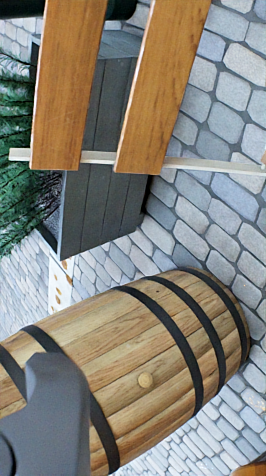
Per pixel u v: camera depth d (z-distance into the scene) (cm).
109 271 214.6
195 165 60.7
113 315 124.4
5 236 147.6
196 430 198.8
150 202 167.8
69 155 54.0
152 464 262.2
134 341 117.7
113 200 153.2
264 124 111.9
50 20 39.8
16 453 8.6
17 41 219.4
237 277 141.7
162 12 41.3
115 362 111.7
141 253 185.7
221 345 131.2
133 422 108.1
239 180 126.8
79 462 8.8
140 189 159.5
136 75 47.0
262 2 95.4
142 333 120.2
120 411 106.4
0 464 8.0
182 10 41.4
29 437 9.3
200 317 131.3
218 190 135.8
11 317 432.8
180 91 49.6
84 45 42.9
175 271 154.6
